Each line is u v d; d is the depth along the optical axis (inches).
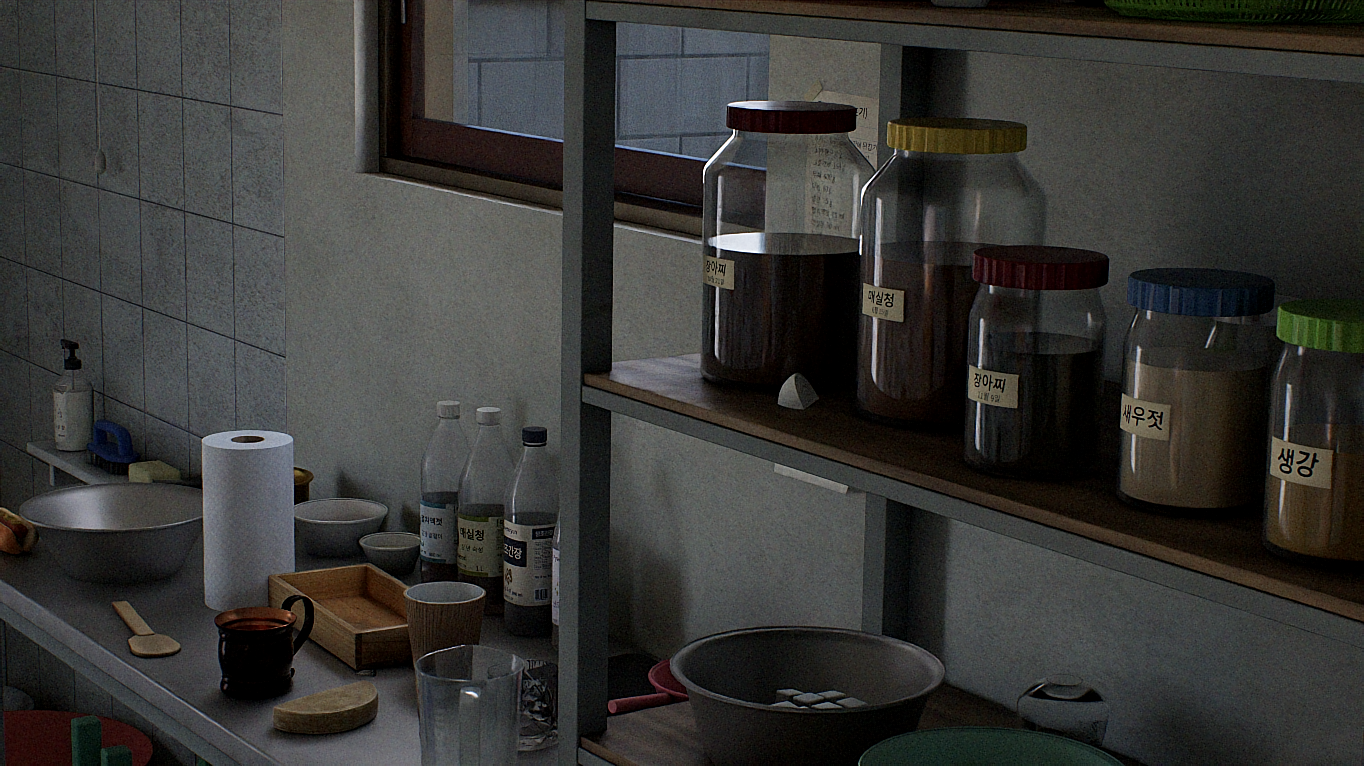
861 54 107.35
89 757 163.35
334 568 132.50
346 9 146.66
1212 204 91.32
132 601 132.78
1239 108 89.80
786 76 111.91
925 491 79.08
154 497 143.35
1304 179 87.60
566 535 97.49
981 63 101.03
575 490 96.62
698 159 124.80
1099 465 80.95
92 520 142.20
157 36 170.12
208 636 126.69
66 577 137.26
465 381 138.99
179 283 170.97
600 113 94.03
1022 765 89.84
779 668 100.32
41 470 197.26
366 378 148.99
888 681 98.78
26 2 190.28
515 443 135.04
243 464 129.40
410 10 145.21
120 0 174.92
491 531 130.41
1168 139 92.84
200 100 165.20
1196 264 92.26
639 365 97.30
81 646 126.99
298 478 152.50
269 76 156.14
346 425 151.80
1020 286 77.45
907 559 107.17
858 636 100.11
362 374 149.38
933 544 106.43
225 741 112.76
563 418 96.85
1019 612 102.26
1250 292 72.84
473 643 119.53
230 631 115.98
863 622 108.03
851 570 111.36
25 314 196.94
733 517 118.60
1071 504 75.45
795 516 114.47
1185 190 92.37
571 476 96.76
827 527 112.53
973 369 79.22
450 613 118.18
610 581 128.30
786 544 115.26
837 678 100.12
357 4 145.91
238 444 130.40
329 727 111.98
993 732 90.29
